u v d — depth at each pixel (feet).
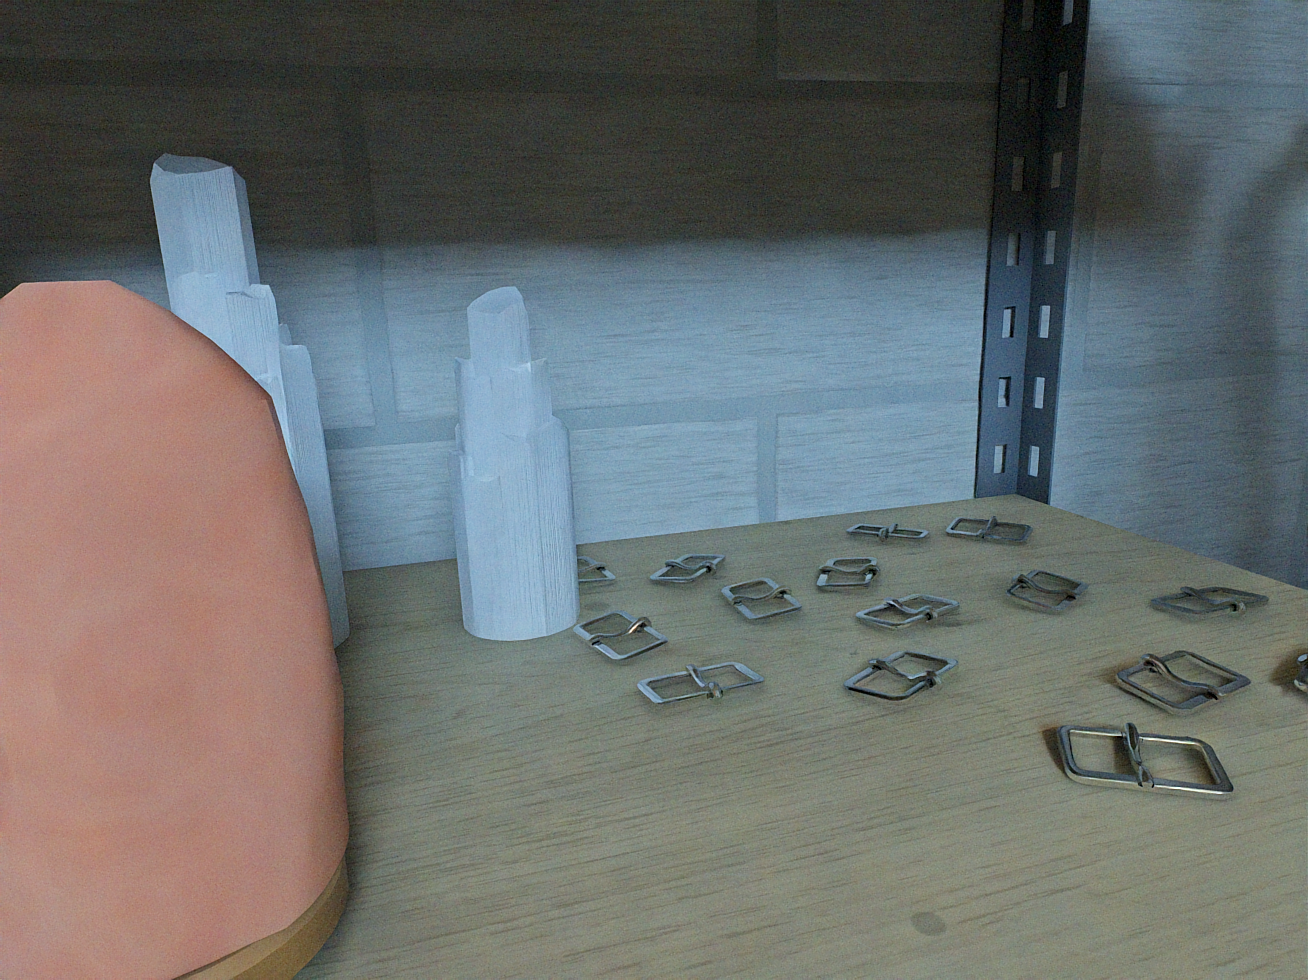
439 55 1.558
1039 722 1.024
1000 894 0.744
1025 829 0.829
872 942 0.696
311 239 1.573
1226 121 2.036
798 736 1.014
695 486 1.888
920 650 1.233
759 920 0.725
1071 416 2.110
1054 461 2.127
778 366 1.874
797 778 0.929
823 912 0.731
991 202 1.921
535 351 1.726
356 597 1.540
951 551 1.666
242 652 0.593
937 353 1.972
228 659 0.587
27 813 0.527
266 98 1.503
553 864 0.805
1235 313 2.172
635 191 1.707
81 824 0.536
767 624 1.347
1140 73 1.945
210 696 0.581
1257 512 2.349
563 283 1.710
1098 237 2.015
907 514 1.935
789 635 1.302
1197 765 0.924
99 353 0.547
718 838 0.834
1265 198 2.117
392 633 1.370
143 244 1.504
